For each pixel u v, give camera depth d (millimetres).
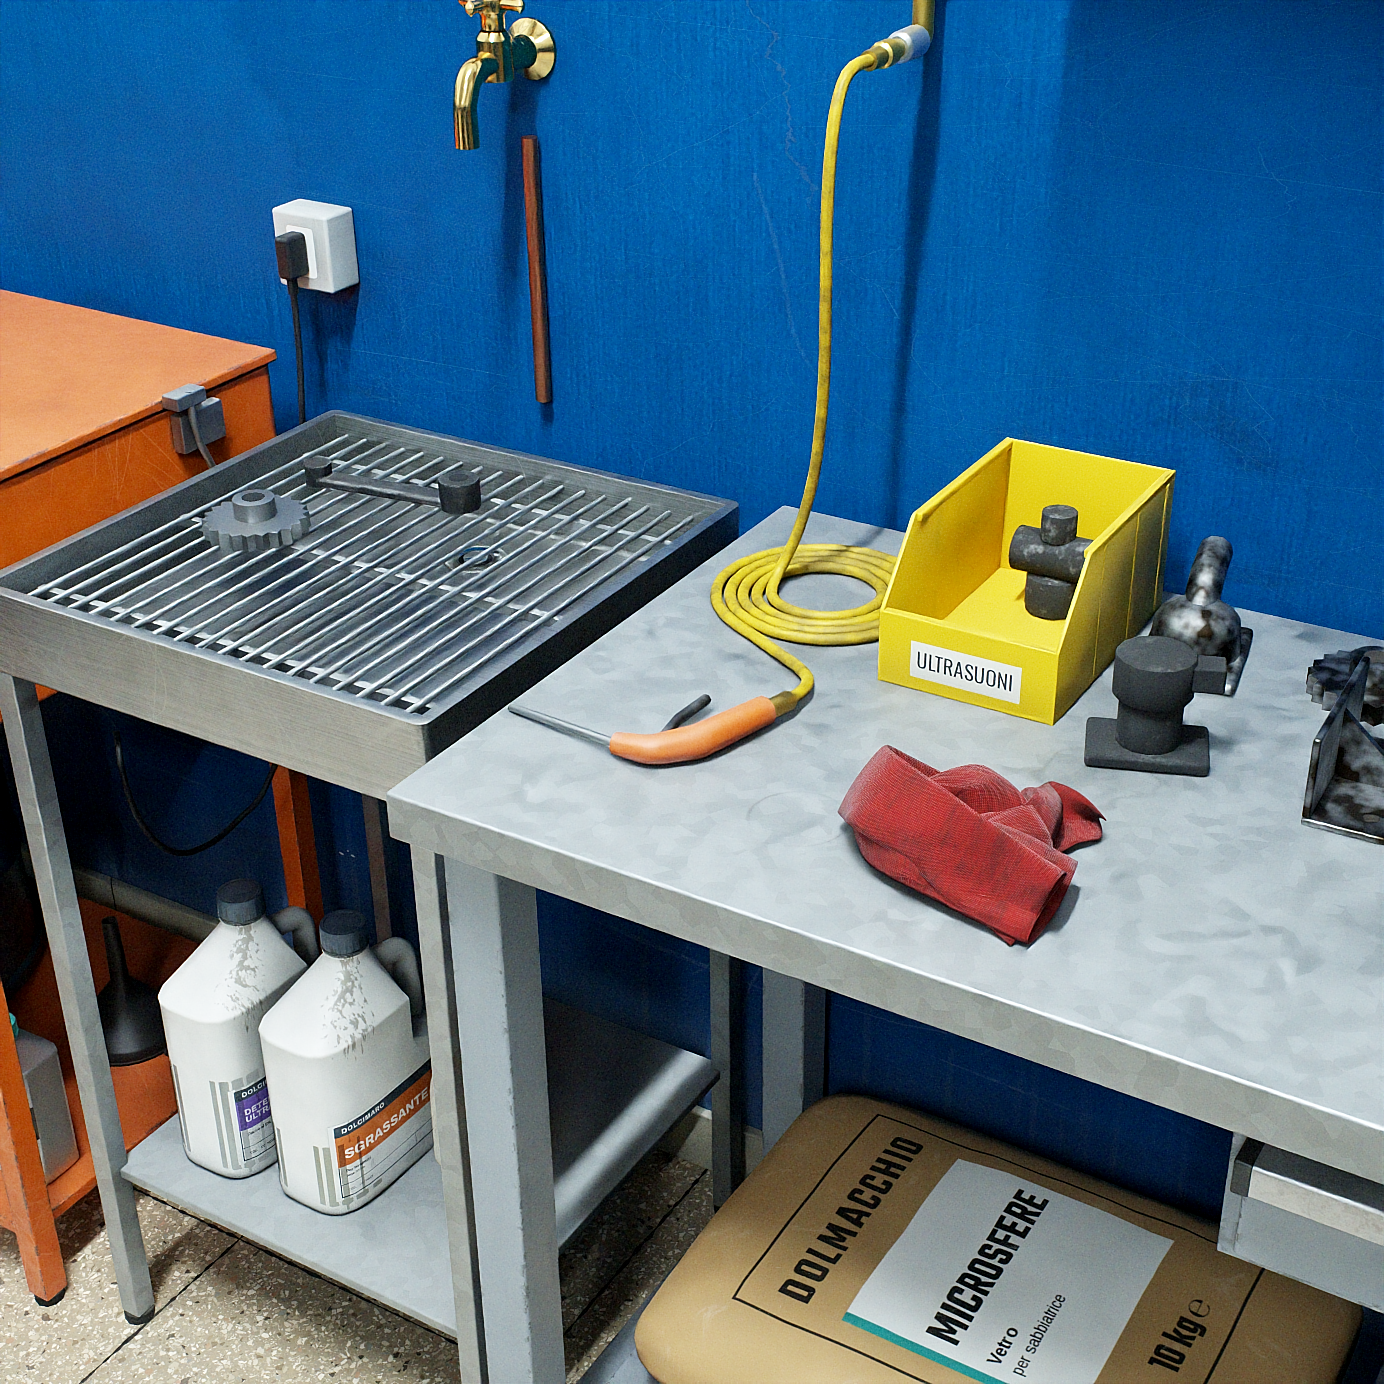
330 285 2090
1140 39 1595
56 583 1849
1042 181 1687
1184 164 1619
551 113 1912
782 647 1683
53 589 1847
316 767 1657
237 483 2045
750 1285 1834
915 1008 1310
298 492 2027
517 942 1574
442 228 2039
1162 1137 2053
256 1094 2072
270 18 2040
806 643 1684
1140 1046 1229
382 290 2116
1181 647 1491
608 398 2021
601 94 1875
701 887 1381
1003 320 1759
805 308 1857
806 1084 2164
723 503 1930
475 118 1828
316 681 1681
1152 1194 2092
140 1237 2183
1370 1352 1930
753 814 1460
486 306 2052
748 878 1389
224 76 2104
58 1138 2256
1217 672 1471
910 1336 1779
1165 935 1326
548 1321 1779
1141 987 1278
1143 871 1390
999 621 1709
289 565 2009
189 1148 2122
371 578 1980
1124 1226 1891
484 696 1633
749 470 1968
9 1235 2345
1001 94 1673
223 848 2674
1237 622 1622
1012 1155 1988
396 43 1972
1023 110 1669
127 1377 2159
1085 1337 1774
